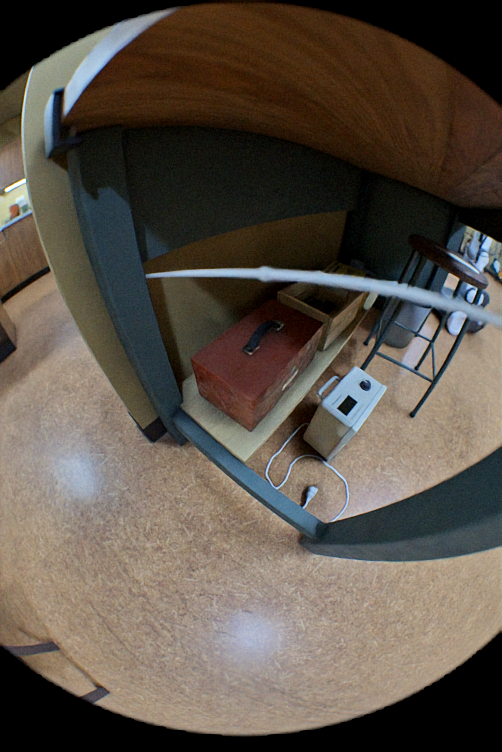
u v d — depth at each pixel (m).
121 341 0.443
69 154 0.151
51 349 1.091
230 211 0.445
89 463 0.684
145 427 0.695
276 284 0.871
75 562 0.426
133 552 0.500
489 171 0.071
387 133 0.150
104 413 0.831
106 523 0.550
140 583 0.431
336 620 0.343
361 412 0.565
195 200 0.366
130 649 0.235
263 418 0.601
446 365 0.609
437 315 1.388
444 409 0.830
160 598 0.406
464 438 0.714
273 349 0.562
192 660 0.246
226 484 0.675
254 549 0.536
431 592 0.313
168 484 0.666
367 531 0.245
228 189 0.402
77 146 0.121
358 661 0.188
